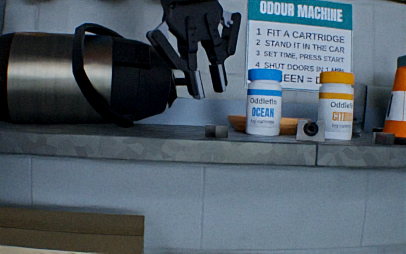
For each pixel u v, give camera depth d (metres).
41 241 0.619
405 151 0.542
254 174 0.968
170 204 0.958
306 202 0.980
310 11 0.950
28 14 0.912
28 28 0.914
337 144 0.536
